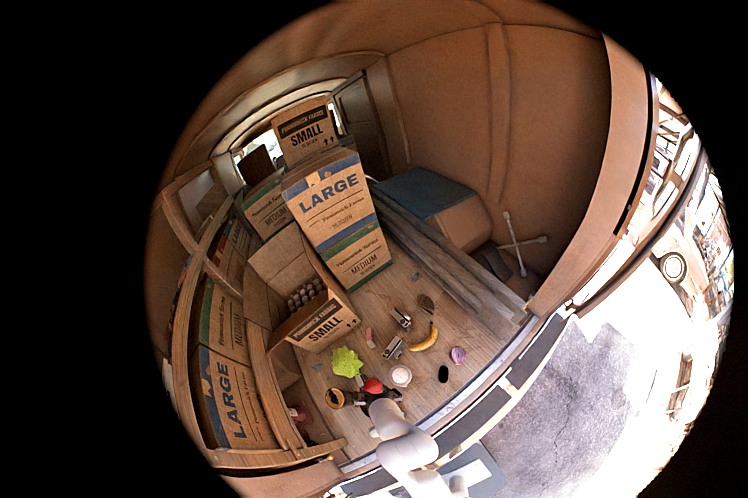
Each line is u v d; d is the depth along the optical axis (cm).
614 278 53.2
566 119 36.3
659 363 80.9
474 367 73.9
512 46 22.2
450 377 72.0
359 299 95.8
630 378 88.2
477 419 66.3
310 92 98.9
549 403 97.7
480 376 71.3
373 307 92.8
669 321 102.9
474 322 86.0
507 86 39.9
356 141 179.6
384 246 95.0
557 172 56.1
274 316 57.0
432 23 19.8
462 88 54.2
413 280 101.0
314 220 59.4
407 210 106.1
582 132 35.4
